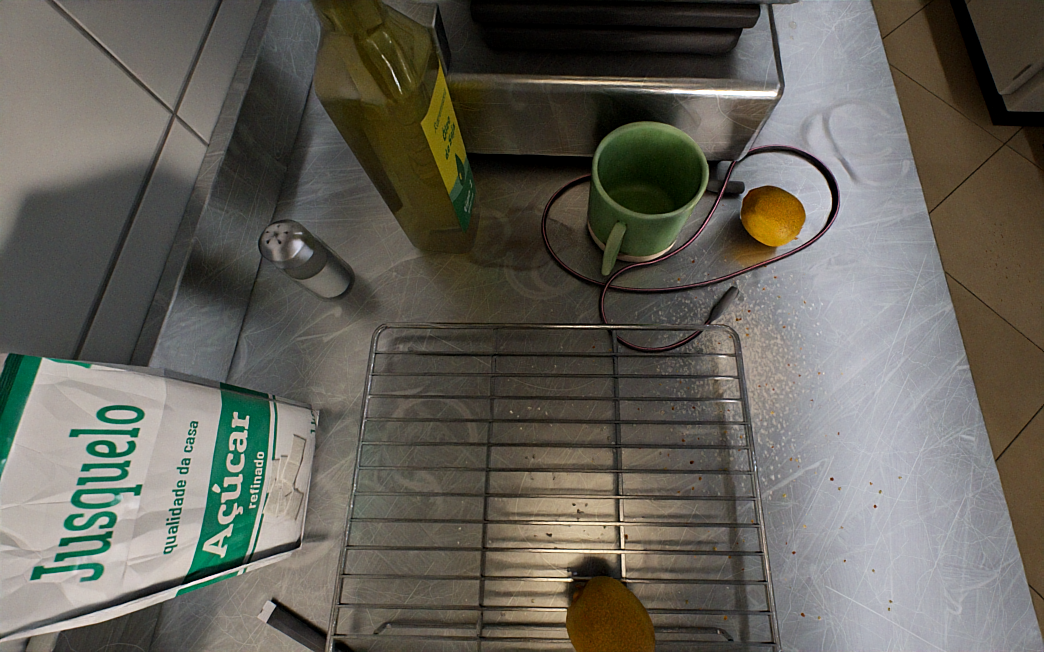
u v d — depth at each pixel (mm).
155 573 196
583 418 342
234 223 356
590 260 386
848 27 472
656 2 298
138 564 189
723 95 326
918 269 379
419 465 332
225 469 239
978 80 1593
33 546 170
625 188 402
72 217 254
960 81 1599
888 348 357
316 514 322
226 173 346
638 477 328
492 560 311
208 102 347
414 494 307
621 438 337
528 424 341
